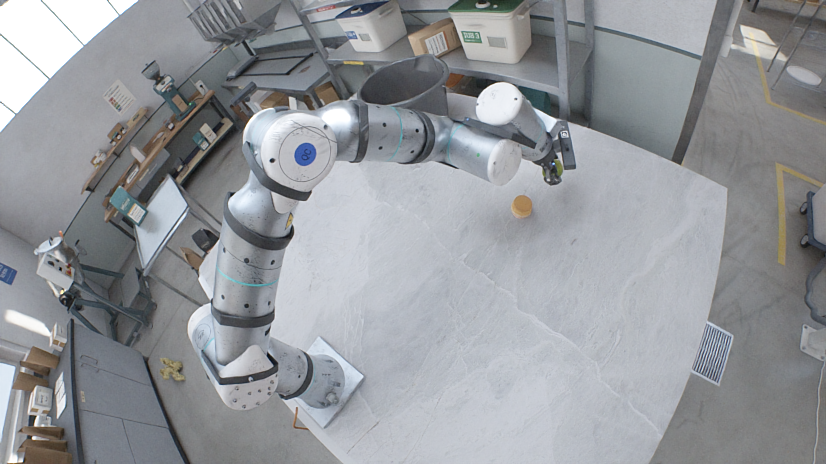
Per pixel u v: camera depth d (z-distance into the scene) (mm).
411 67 1190
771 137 1472
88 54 1996
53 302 1963
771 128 1504
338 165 1307
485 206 989
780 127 1473
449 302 866
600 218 846
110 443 1086
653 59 968
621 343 659
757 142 1507
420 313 874
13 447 813
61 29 1704
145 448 1296
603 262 781
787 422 744
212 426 1716
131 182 2763
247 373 446
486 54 1193
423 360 803
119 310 2062
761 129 1539
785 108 1526
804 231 1096
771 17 2192
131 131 2852
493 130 570
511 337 766
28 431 779
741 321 1088
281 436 1581
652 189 830
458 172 1092
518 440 626
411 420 726
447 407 721
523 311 790
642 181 856
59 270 1496
